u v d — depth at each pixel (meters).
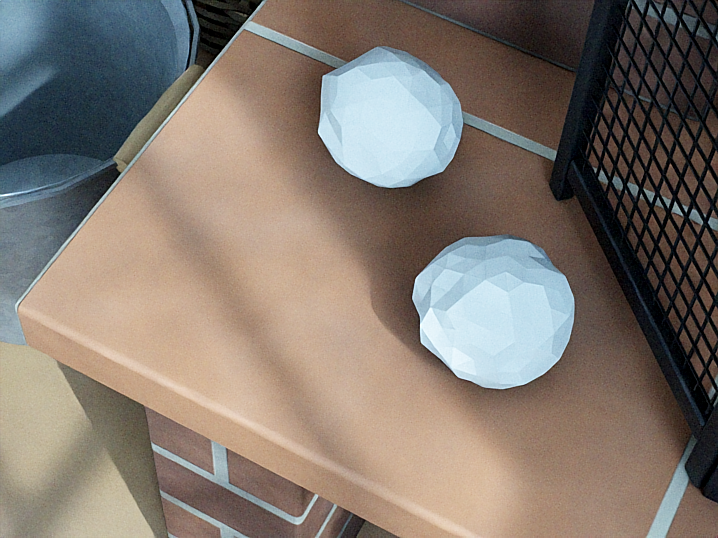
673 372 0.564
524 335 0.556
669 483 0.570
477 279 0.556
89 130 1.091
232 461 0.723
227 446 0.605
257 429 0.579
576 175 0.622
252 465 0.713
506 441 0.578
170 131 0.670
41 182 1.097
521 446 0.577
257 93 0.686
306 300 0.616
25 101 1.068
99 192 0.863
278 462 0.590
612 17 0.552
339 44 0.708
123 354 0.596
